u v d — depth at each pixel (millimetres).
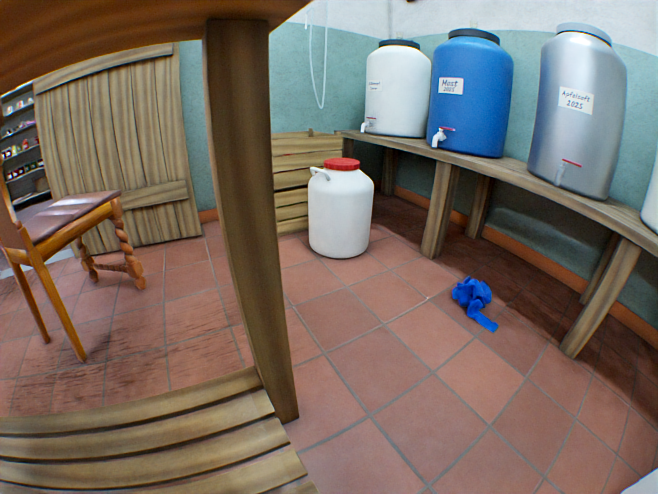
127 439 279
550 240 1018
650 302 496
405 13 1357
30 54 78
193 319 838
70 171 915
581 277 871
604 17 352
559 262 985
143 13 113
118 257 1171
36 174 2305
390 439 493
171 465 263
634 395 333
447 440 468
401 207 1798
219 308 898
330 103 1624
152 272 1072
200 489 239
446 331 796
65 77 679
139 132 1008
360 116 1781
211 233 1426
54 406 403
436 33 1235
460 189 1490
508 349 690
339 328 831
